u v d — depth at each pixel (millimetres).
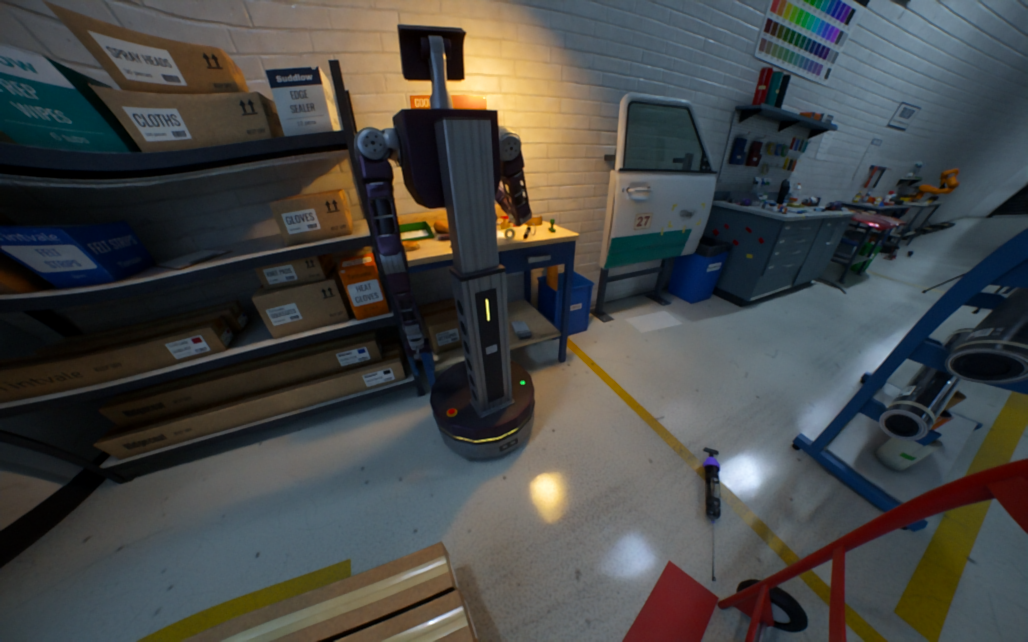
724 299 2743
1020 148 6801
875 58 2484
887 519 404
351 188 1421
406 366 1748
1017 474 297
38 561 935
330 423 1548
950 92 3524
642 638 779
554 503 1177
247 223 1287
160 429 1162
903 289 3054
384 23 1097
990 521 970
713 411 1561
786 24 1861
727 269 2612
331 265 1350
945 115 3865
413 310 1024
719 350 2042
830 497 1091
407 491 1226
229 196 1194
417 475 1292
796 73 2160
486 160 751
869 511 1020
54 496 1046
